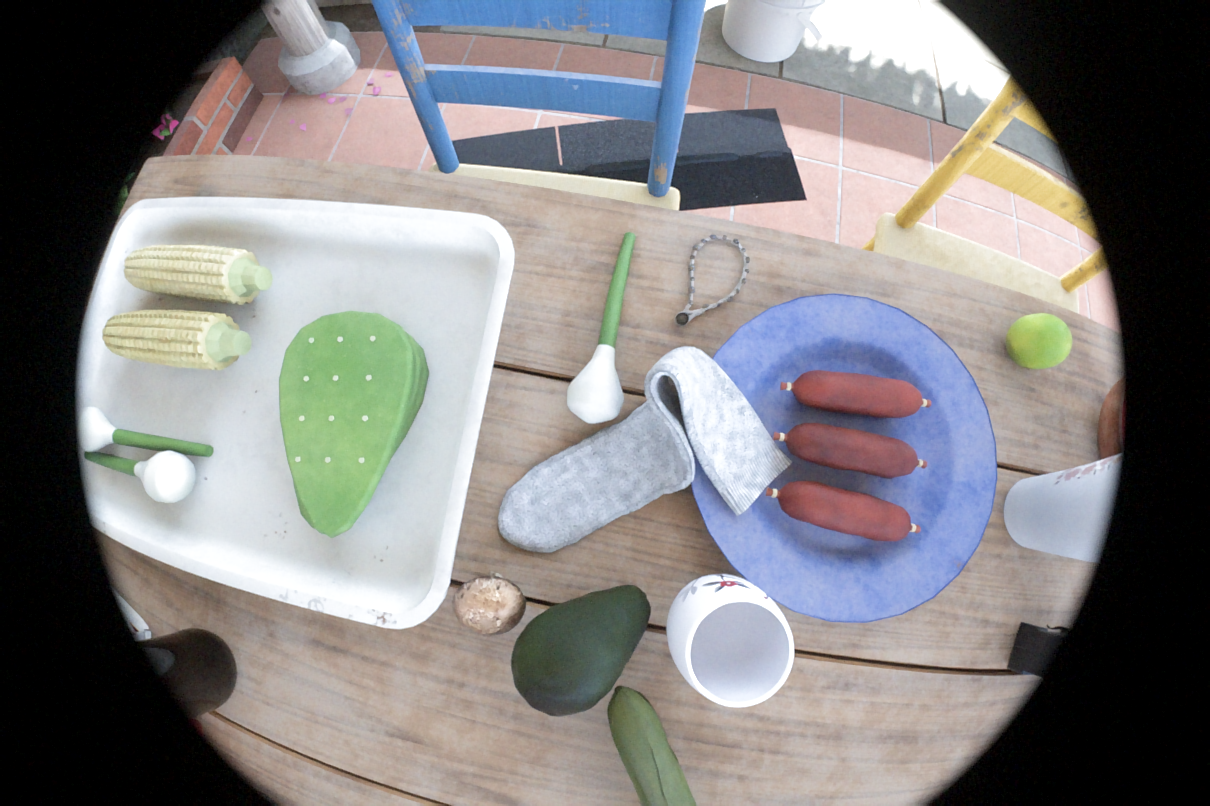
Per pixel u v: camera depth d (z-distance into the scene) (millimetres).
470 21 487
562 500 331
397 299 369
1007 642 312
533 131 1273
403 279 372
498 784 299
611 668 269
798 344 347
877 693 308
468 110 1293
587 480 335
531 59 1331
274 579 305
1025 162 526
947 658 312
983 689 305
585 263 377
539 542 326
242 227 381
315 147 1279
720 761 301
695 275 374
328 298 370
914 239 697
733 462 321
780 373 351
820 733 304
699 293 371
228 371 359
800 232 1204
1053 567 322
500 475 343
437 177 395
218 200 362
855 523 303
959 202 1225
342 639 320
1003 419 348
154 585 326
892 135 1271
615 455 338
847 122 1279
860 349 350
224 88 1155
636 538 333
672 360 298
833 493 309
